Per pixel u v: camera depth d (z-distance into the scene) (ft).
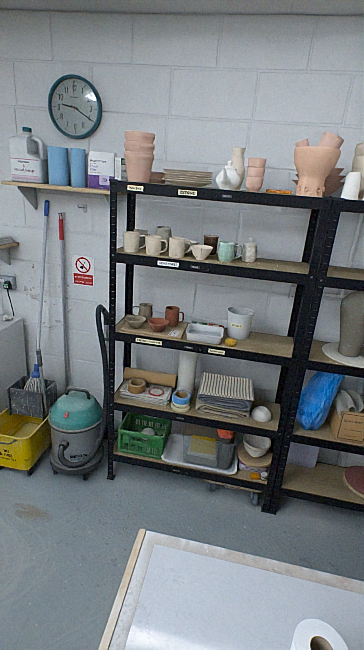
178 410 7.088
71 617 5.467
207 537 6.812
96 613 5.536
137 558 3.148
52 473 7.950
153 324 6.597
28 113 7.196
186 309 7.919
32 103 7.122
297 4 5.607
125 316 7.490
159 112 6.759
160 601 2.828
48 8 6.483
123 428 7.861
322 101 6.252
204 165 6.921
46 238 7.765
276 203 5.507
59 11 6.548
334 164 5.247
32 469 7.840
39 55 6.825
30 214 7.864
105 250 7.821
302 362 6.247
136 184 5.790
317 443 6.708
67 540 6.560
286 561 6.509
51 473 7.948
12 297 8.621
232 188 5.684
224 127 6.646
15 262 8.307
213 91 6.494
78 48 6.669
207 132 6.722
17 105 7.194
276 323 7.657
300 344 6.149
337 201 5.345
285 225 6.995
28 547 6.396
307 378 7.935
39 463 8.190
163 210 7.325
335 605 2.907
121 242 7.699
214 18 6.158
